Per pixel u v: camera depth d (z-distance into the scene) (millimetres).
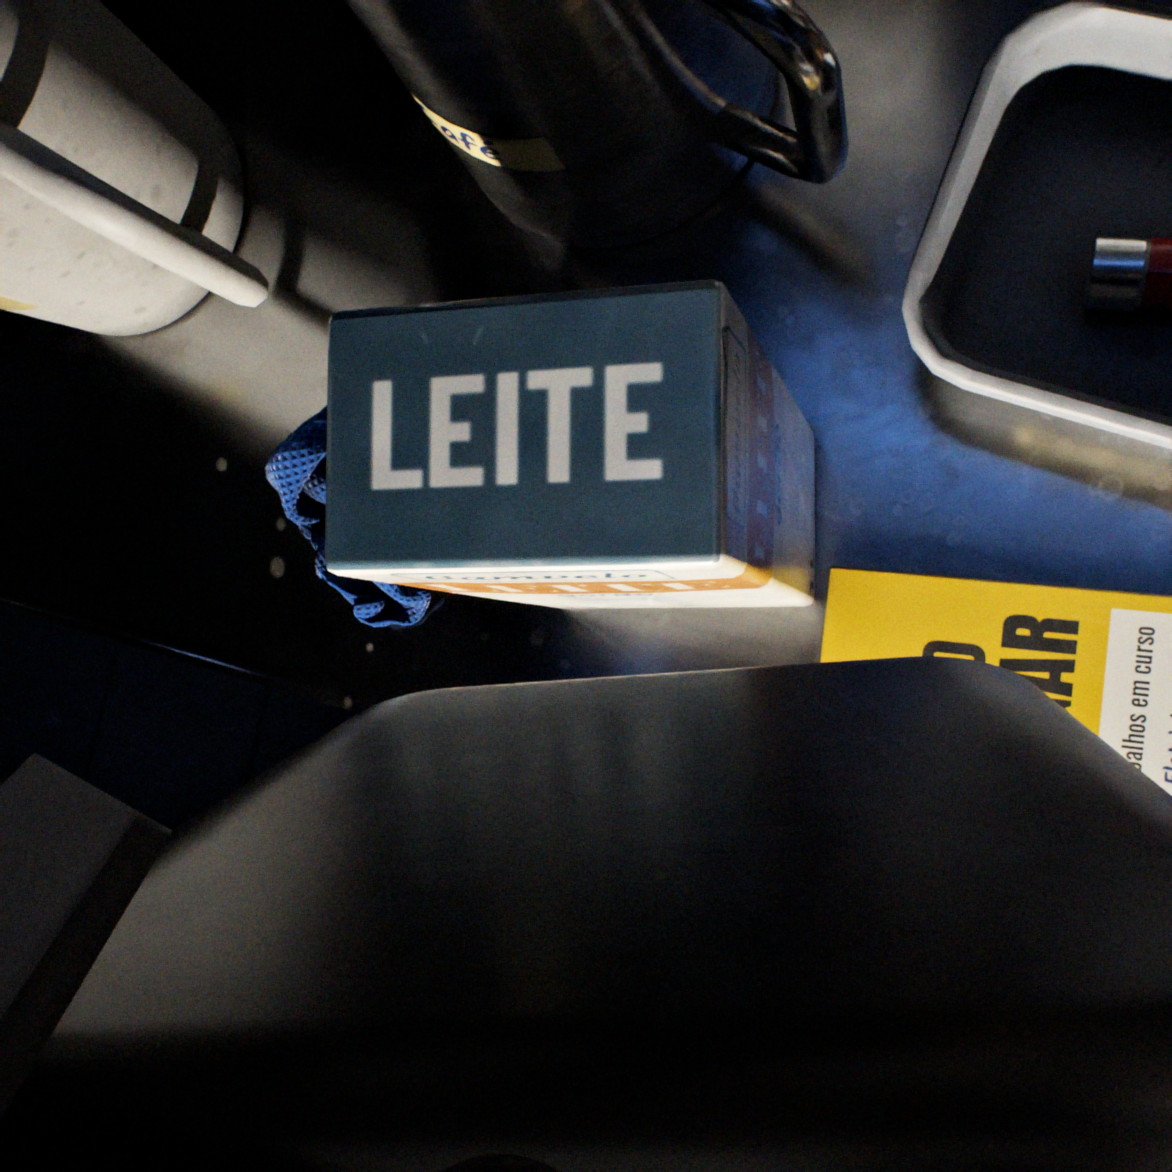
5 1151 58
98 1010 69
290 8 464
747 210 410
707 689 151
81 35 365
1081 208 378
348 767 126
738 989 64
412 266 444
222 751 1482
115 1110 60
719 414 242
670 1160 53
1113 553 372
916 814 92
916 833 88
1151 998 59
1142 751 364
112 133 380
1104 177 376
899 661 158
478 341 256
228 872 94
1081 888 74
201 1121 58
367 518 262
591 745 126
